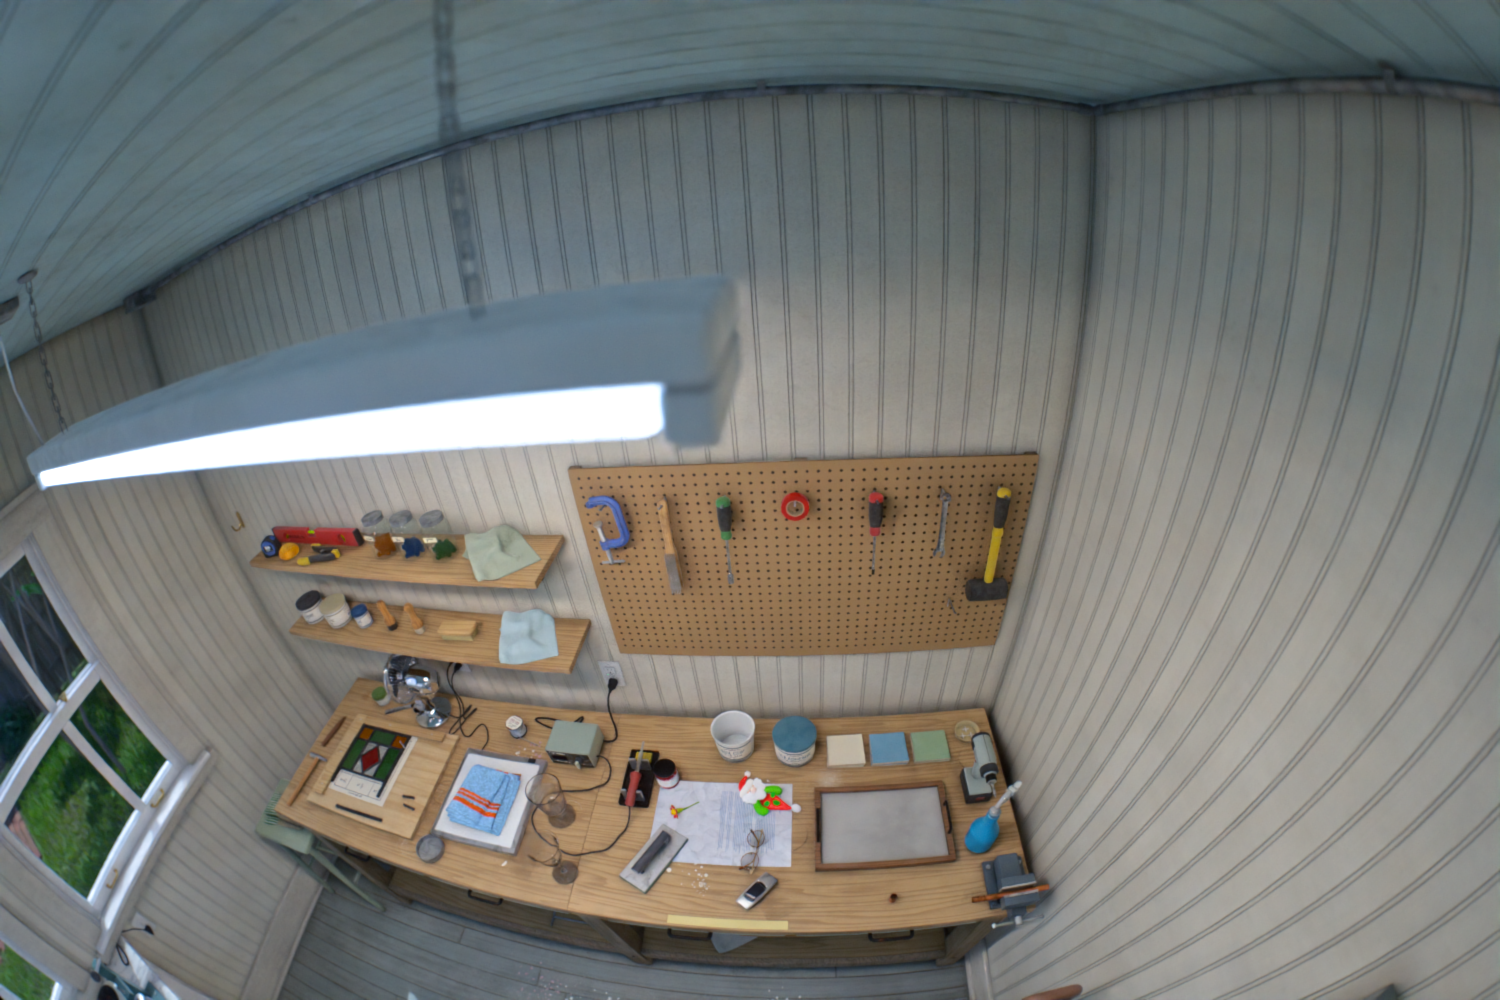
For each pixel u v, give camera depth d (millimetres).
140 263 623
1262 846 417
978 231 958
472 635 1419
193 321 1070
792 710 1659
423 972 1319
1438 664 223
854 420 1170
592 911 1073
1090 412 1043
